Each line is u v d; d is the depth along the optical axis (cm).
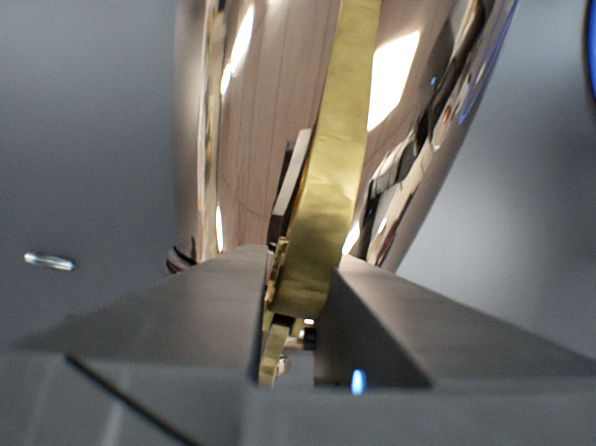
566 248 27.8
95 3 24.0
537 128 26.7
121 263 26.0
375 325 5.1
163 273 26.3
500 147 26.7
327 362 8.8
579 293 28.3
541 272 27.9
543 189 27.2
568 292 28.2
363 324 5.8
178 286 6.1
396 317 5.1
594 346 29.0
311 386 27.8
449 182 26.7
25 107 24.5
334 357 7.9
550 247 27.7
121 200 25.6
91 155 25.1
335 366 7.7
